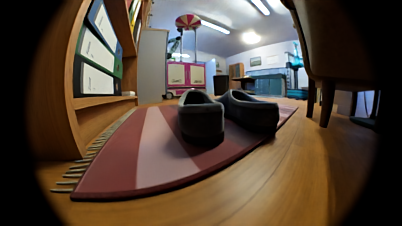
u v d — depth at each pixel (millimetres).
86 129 99
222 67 6098
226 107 252
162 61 847
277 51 3020
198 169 81
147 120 250
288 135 137
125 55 540
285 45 2575
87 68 84
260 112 144
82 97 80
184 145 127
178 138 147
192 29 1700
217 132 122
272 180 60
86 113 104
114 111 265
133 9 228
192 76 1545
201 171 79
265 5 1150
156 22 2010
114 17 160
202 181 72
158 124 216
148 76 809
